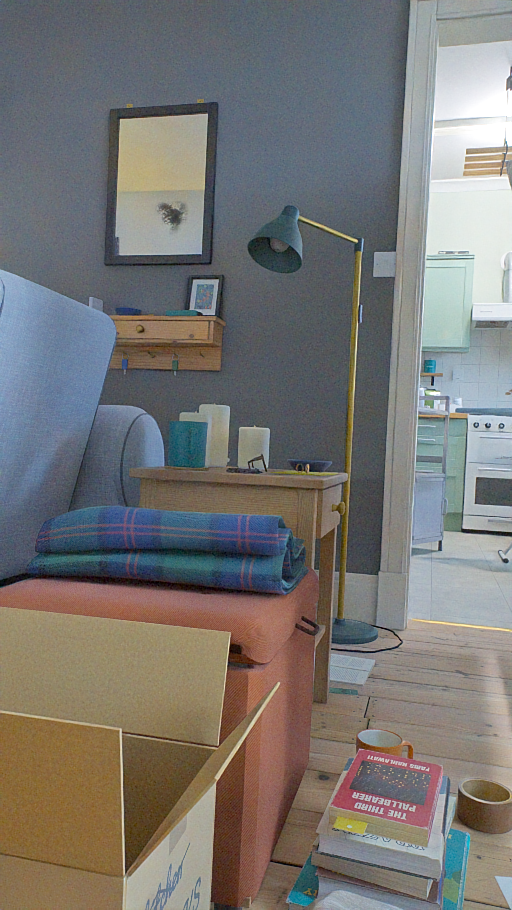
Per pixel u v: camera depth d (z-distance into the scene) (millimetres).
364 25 2506
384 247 2489
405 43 2473
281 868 1048
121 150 2712
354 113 2514
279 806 1022
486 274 5978
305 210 2556
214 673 826
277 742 982
